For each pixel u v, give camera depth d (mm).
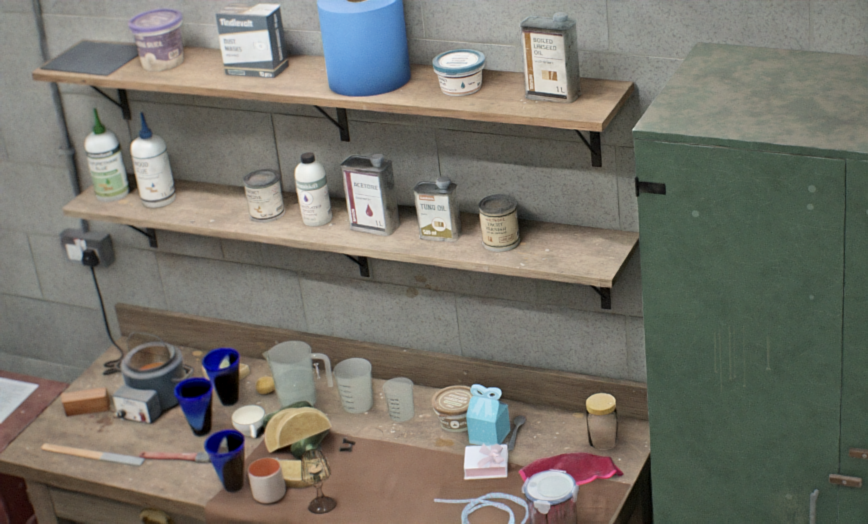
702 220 3096
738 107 3113
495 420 3809
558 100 3447
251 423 3900
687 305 3201
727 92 3179
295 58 3766
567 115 3389
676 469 3413
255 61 3659
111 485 3778
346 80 3527
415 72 3644
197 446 3905
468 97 3502
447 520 3603
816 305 3102
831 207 2990
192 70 3744
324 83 3621
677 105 3137
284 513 3654
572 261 3609
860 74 3222
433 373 4060
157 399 4005
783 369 3199
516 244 3682
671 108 3126
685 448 3377
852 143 2947
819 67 3264
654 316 3241
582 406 3950
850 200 2969
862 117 3043
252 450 3881
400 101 3505
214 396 4098
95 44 3934
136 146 3895
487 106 3453
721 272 3138
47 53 4030
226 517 3673
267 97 3602
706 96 3167
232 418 3923
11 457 3892
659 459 3415
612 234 3708
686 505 3452
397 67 3548
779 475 3330
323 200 3802
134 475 3808
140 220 3915
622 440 3842
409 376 4092
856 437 3220
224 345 4263
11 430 4242
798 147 2953
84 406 4038
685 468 3403
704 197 3070
